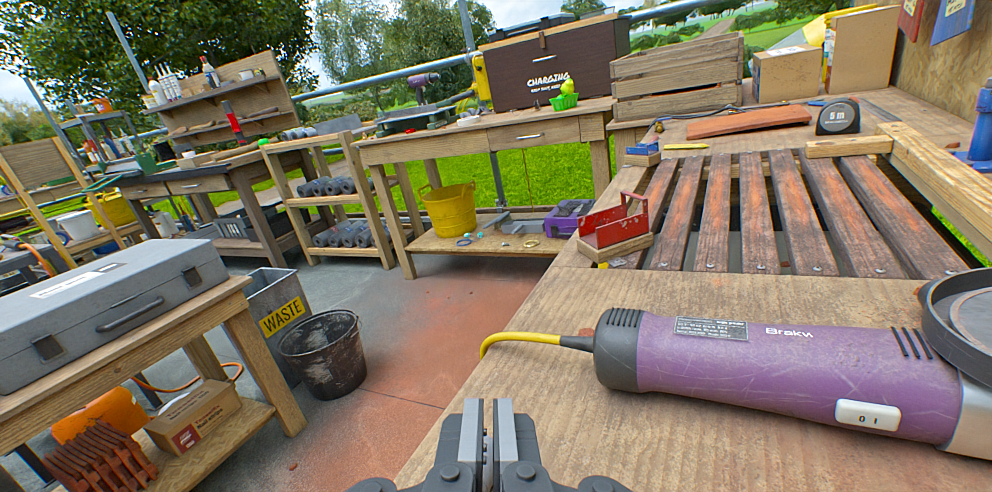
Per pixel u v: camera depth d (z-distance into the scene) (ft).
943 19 2.667
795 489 0.859
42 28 66.037
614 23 5.653
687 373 1.022
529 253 7.123
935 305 0.913
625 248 1.907
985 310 0.839
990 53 2.423
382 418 5.105
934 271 1.387
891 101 3.385
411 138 6.782
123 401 5.233
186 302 4.174
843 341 0.902
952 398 0.789
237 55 98.446
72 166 11.213
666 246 1.916
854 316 1.273
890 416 0.825
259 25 77.253
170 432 4.334
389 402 5.339
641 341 1.070
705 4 6.266
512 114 6.452
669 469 0.952
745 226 1.944
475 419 0.438
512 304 6.892
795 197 2.111
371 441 4.806
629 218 1.869
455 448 0.411
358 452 4.697
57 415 3.233
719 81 4.349
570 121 5.584
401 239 8.133
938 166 1.913
